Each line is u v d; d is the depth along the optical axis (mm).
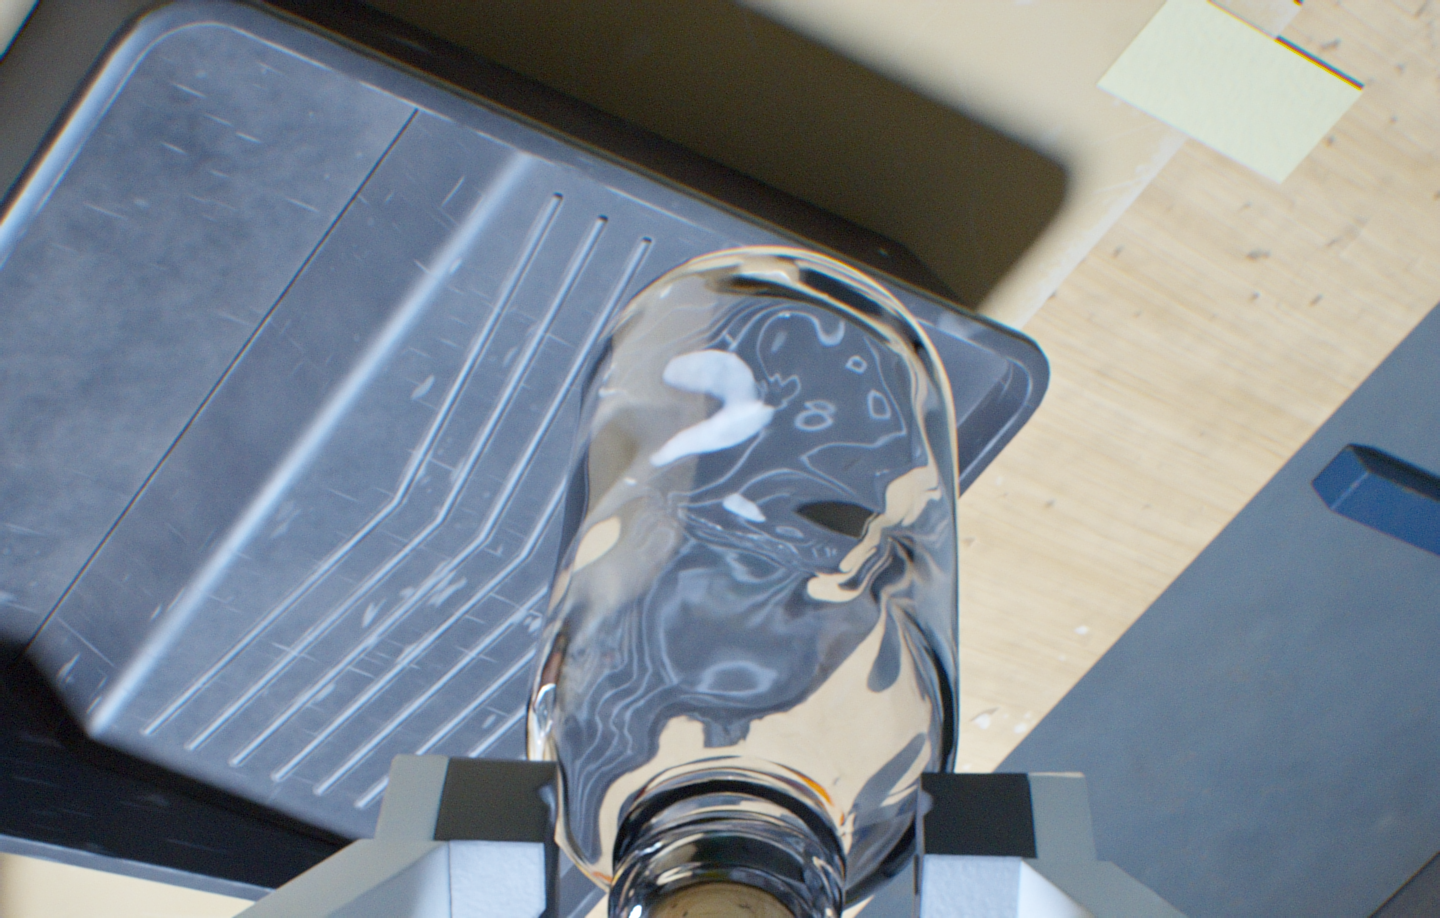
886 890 2428
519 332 572
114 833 610
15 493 581
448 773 283
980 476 685
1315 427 717
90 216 540
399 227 557
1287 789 2539
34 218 536
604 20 552
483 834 274
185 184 543
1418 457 2273
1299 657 2405
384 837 273
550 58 554
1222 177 643
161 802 625
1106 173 628
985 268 636
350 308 565
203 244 554
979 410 616
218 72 528
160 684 608
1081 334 663
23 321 552
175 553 593
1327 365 702
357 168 555
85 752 616
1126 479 705
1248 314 678
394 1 533
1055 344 662
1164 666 2346
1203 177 641
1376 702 2493
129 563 597
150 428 581
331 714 626
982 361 607
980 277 637
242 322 571
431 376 574
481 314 567
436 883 273
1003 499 693
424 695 628
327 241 562
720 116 579
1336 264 677
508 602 617
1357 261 679
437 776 282
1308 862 2636
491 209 552
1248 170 645
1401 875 2711
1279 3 612
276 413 577
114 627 602
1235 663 2378
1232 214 653
